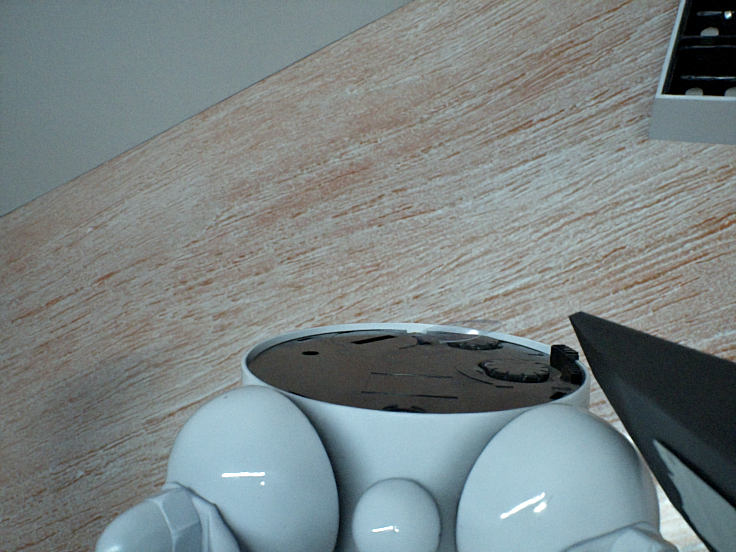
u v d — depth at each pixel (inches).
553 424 2.11
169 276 21.69
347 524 2.39
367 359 3.43
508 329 15.34
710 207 14.31
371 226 18.55
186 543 1.98
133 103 23.40
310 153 20.97
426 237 17.52
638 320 14.03
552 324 14.89
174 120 24.83
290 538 2.01
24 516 20.20
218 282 20.49
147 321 21.29
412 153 18.97
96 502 19.07
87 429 20.51
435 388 2.84
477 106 18.57
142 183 24.60
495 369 3.20
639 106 16.16
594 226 15.40
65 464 20.32
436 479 2.30
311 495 2.07
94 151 25.53
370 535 1.98
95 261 23.96
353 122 20.64
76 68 21.21
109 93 22.64
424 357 3.53
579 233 15.51
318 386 2.82
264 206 20.95
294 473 2.07
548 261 15.58
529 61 18.36
